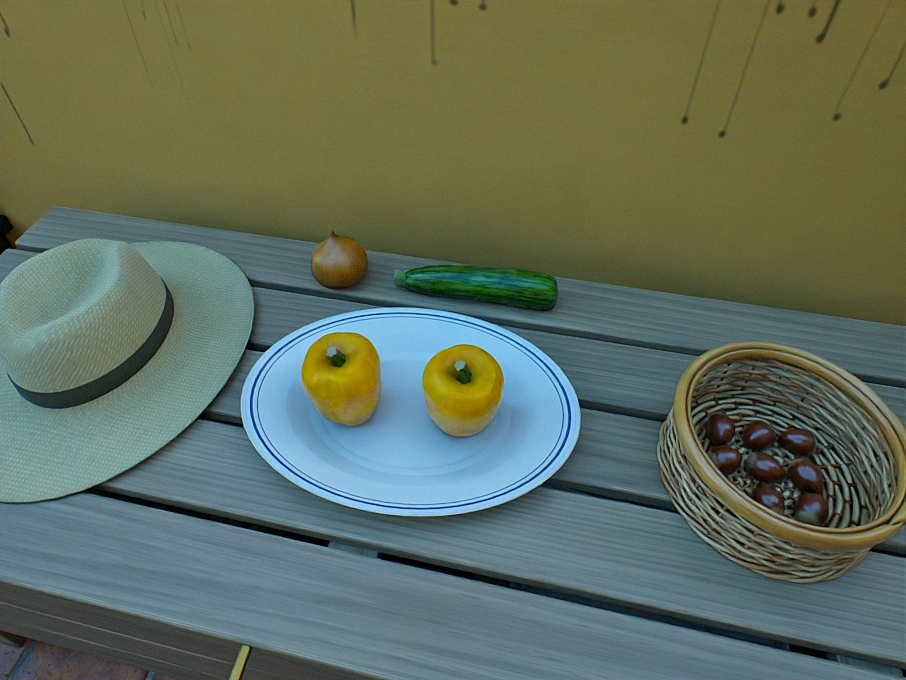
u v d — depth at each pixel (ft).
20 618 2.556
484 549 1.829
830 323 2.467
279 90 2.590
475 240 2.921
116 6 2.486
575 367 2.317
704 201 2.514
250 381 2.171
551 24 2.166
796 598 1.725
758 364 2.074
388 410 2.167
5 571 1.793
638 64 2.196
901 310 2.670
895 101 2.095
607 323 2.476
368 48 2.375
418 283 2.538
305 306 2.557
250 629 1.677
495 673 1.598
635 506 1.923
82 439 2.091
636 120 2.340
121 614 1.736
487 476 1.932
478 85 2.382
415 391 2.225
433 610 1.709
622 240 2.736
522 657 1.624
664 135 2.357
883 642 1.644
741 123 2.261
